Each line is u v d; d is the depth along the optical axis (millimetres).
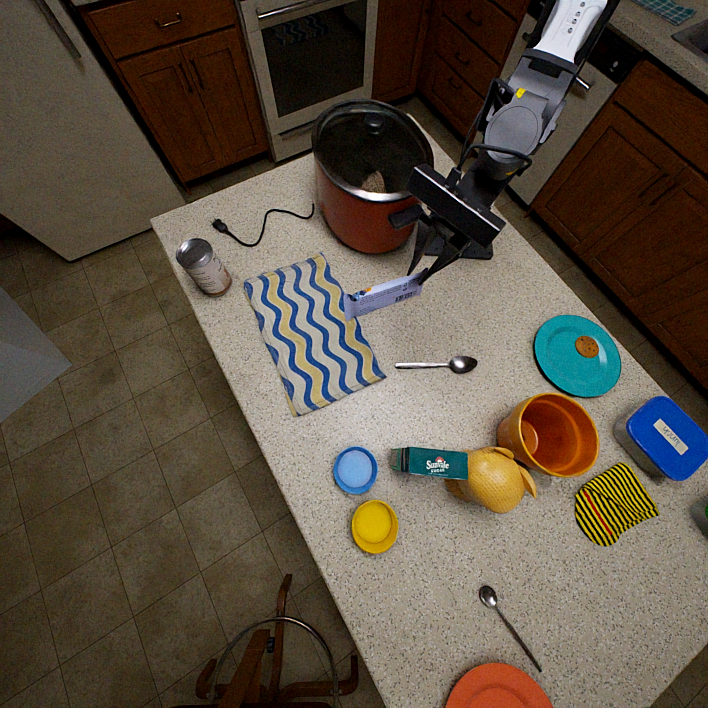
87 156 1352
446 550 547
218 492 1391
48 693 1150
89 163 1377
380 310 697
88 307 1659
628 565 550
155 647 1205
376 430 610
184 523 1346
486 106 373
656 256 1423
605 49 1228
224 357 648
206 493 1388
